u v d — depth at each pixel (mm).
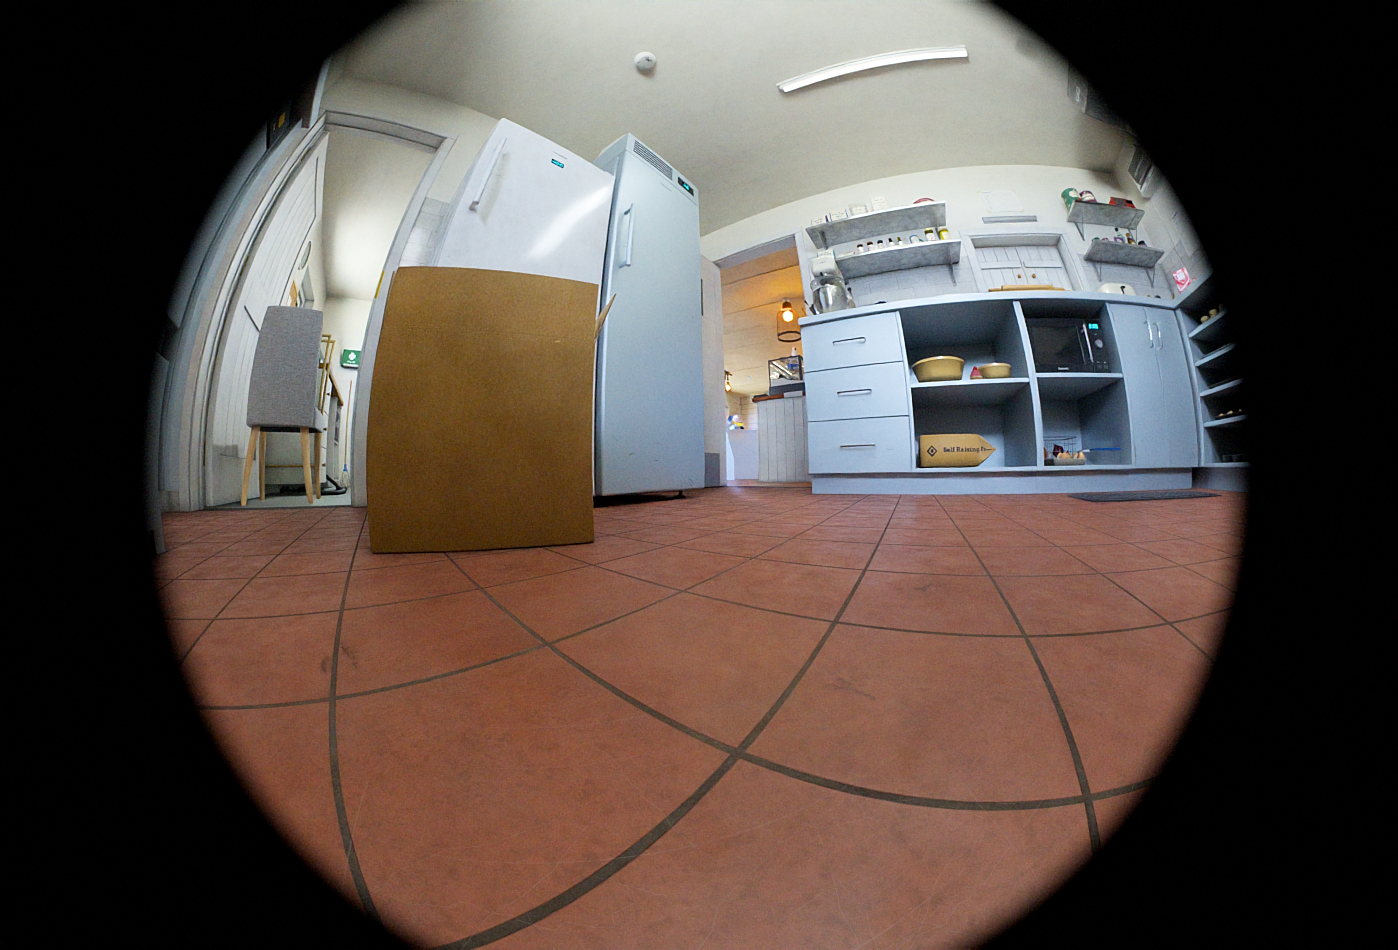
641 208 1210
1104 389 760
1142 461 538
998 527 469
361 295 2330
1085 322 725
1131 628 76
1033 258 1170
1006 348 1148
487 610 237
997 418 1411
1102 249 652
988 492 1100
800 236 2098
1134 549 173
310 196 556
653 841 62
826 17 471
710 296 2543
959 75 520
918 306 1192
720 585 331
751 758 102
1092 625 107
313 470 1229
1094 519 367
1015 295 889
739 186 1988
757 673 169
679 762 101
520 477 477
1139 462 551
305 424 800
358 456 868
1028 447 1012
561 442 514
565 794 78
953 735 86
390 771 57
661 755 105
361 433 876
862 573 335
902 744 92
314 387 818
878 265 1706
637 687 156
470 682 136
